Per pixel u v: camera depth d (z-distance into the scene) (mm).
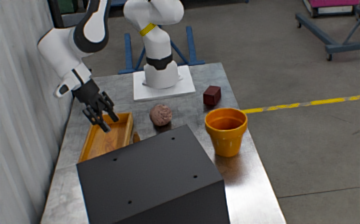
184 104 1717
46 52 1203
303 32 4563
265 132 3015
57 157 1510
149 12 1656
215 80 1875
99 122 1241
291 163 2695
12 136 1132
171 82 1826
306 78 3658
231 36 4646
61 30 1240
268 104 3341
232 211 1182
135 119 1650
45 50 1202
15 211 1116
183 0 5977
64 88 1220
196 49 4420
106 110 1338
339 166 2629
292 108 3259
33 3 1473
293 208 2358
